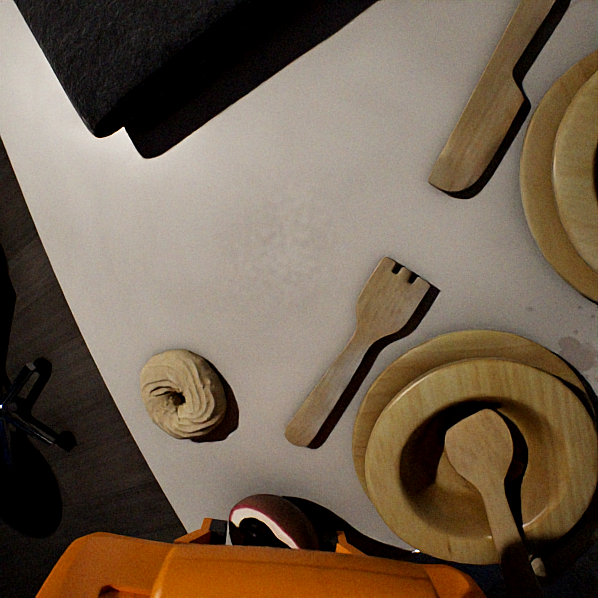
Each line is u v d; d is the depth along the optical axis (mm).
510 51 178
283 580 77
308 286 228
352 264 220
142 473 1279
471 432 196
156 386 247
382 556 240
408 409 188
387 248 215
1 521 1533
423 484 207
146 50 196
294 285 230
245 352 243
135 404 269
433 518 196
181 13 188
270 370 241
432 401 184
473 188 199
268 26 208
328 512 245
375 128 207
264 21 204
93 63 203
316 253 224
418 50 196
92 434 1311
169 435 266
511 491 198
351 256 220
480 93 185
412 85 199
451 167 194
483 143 189
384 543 238
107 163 250
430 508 200
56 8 202
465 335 199
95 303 266
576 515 173
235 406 250
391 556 238
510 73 180
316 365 233
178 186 239
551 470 180
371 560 87
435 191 204
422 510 197
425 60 196
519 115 188
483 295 205
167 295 251
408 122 203
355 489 238
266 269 233
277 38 213
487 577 224
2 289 1286
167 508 1275
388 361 222
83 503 1379
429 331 215
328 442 238
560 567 205
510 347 193
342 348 228
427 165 203
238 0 182
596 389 196
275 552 87
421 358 205
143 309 257
